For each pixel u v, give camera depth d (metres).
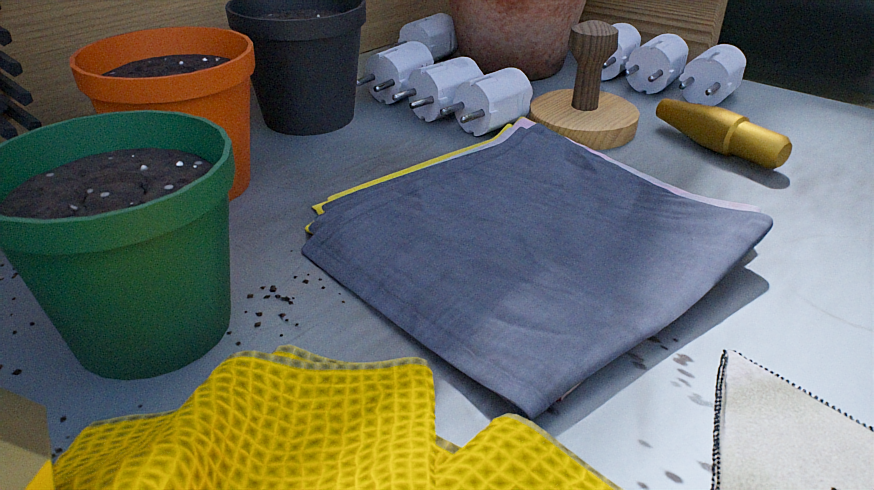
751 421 0.232
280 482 0.202
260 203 0.368
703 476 0.219
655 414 0.241
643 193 0.348
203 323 0.257
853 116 0.476
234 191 0.370
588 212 0.335
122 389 0.250
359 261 0.307
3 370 0.259
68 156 0.267
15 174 0.250
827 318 0.287
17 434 0.130
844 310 0.291
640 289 0.282
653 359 0.265
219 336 0.271
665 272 0.291
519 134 0.403
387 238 0.316
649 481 0.217
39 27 0.392
